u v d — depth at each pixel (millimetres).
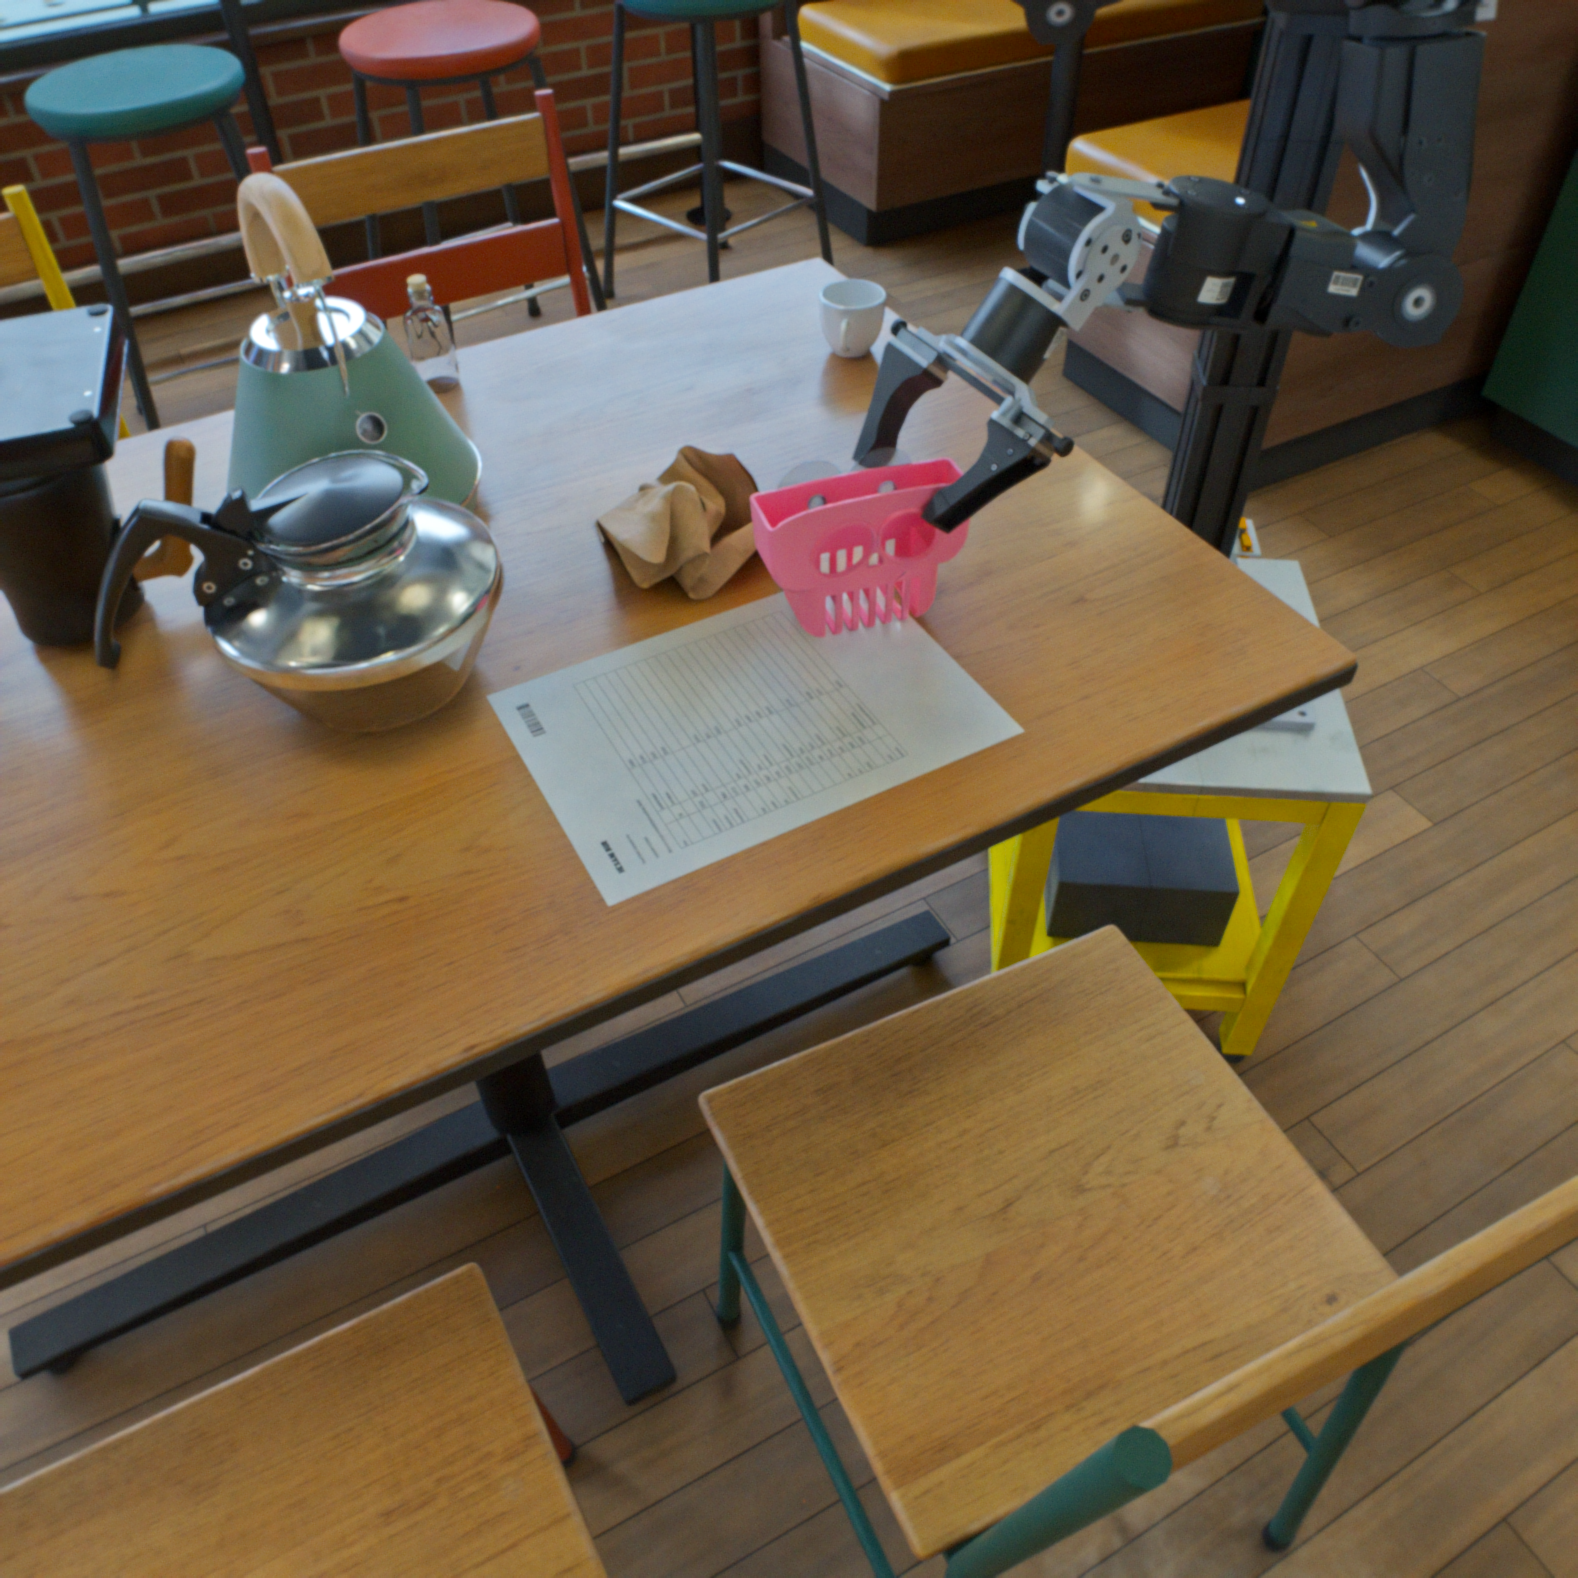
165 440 1108
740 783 805
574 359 1193
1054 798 799
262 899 745
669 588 946
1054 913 1429
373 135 2932
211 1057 671
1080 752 820
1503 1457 1203
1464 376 2439
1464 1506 1174
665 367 1179
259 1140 637
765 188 3393
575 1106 1414
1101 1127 954
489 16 2245
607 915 734
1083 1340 845
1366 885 1701
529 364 1188
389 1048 673
